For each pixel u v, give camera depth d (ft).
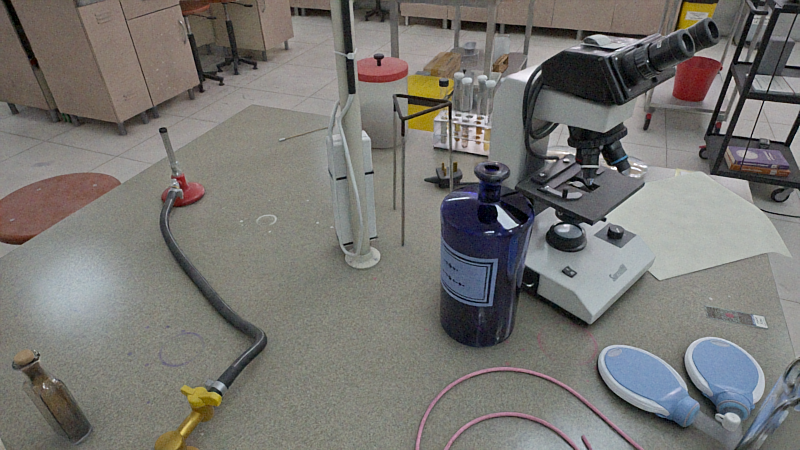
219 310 2.421
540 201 2.289
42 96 10.802
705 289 2.524
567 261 2.433
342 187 2.543
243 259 2.784
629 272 2.447
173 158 3.156
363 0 19.383
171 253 2.839
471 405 2.012
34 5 9.409
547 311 2.422
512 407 2.002
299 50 15.270
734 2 15.123
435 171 3.533
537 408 1.996
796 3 6.835
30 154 10.018
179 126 10.965
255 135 4.057
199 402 1.801
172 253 2.775
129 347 2.288
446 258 2.050
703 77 9.663
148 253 2.843
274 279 2.645
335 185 2.457
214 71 13.255
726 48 10.935
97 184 5.248
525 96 2.199
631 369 2.064
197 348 2.276
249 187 3.405
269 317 2.424
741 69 8.242
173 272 2.706
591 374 2.122
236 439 1.912
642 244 2.570
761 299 2.460
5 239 4.525
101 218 3.136
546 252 2.492
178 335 2.342
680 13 15.108
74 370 2.189
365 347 2.263
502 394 2.051
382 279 2.629
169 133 10.687
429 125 8.938
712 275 2.607
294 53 15.037
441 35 16.296
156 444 1.722
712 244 2.808
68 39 9.564
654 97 10.236
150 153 9.956
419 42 15.712
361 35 16.468
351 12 2.017
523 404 2.012
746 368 2.052
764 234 2.884
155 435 1.932
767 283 2.551
